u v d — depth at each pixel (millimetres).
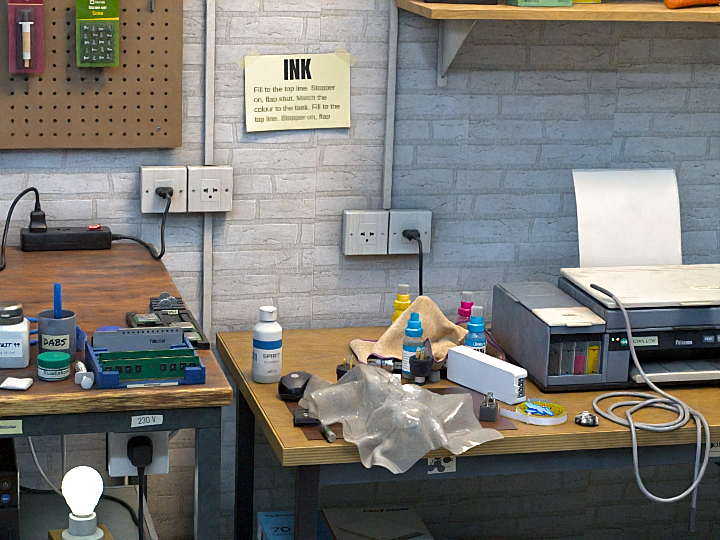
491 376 2851
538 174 3287
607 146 3308
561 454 2746
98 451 3206
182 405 2279
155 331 2400
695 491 2756
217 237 3160
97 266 2921
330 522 3076
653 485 3522
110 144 3045
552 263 3341
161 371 2296
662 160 3344
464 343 3006
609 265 3171
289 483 3319
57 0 2960
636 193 3196
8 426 2236
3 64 2964
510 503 3450
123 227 3111
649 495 2729
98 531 2572
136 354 2318
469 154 3242
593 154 3305
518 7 2977
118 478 3230
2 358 2331
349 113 3158
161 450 2388
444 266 3286
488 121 3235
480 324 2970
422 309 3004
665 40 3283
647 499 3527
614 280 3024
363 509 3142
